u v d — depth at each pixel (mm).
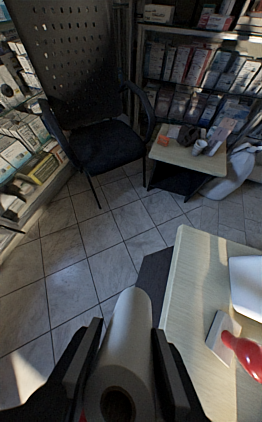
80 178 1249
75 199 1131
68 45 606
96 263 885
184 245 234
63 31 567
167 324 180
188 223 1048
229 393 151
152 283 401
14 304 764
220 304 193
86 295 795
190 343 171
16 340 690
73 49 624
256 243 982
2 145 736
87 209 1086
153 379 50
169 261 312
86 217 1050
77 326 724
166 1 1069
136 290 97
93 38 621
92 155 721
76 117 831
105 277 845
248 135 1067
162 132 872
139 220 1050
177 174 1165
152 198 1158
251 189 1239
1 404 587
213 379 156
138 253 924
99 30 605
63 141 571
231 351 154
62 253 910
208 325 181
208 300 195
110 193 1172
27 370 639
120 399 51
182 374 52
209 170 711
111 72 744
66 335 705
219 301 195
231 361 151
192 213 1094
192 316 185
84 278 839
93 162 707
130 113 1220
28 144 829
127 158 759
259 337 176
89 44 633
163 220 1055
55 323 728
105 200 1134
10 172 784
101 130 835
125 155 752
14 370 638
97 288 814
